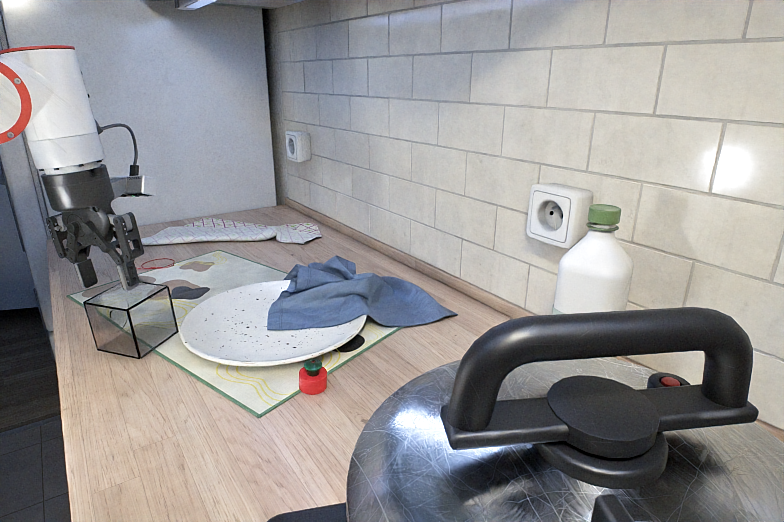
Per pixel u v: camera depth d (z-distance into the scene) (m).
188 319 0.719
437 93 0.830
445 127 0.831
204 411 0.561
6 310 2.822
